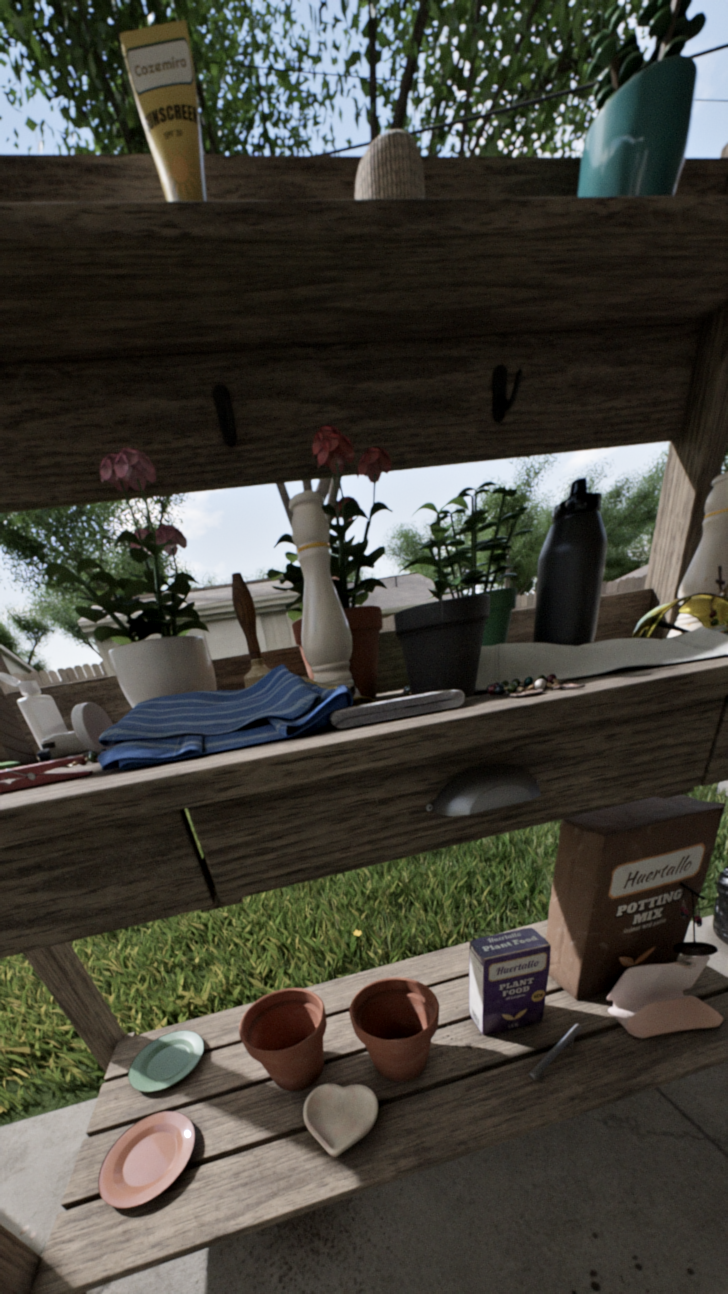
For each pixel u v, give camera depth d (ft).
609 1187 2.423
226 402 1.610
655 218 1.443
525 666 1.382
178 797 0.799
